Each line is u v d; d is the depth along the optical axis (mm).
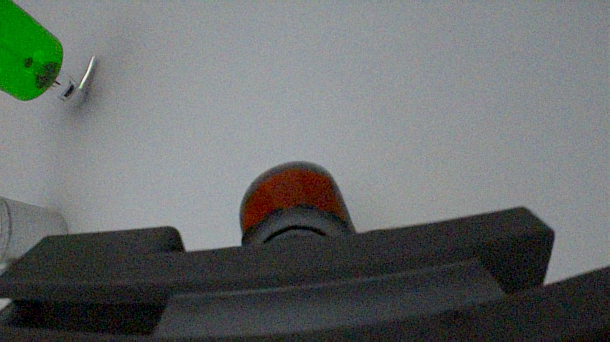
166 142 329
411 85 310
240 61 341
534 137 281
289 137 313
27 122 370
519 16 314
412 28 325
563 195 263
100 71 368
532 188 270
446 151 290
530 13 313
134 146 334
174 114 336
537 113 286
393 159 295
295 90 324
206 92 337
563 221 258
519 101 291
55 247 53
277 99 324
